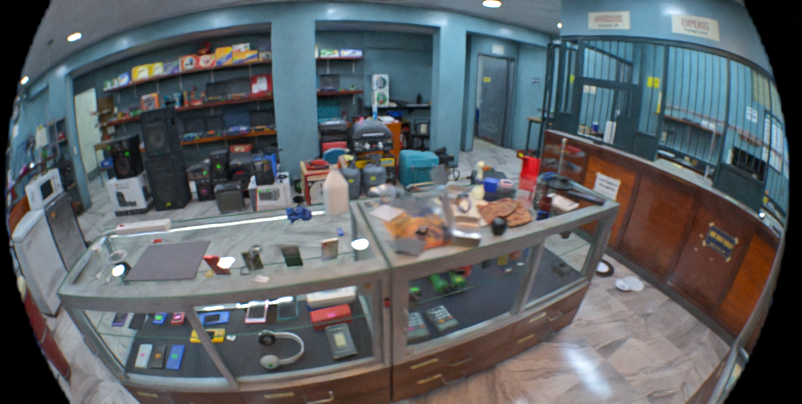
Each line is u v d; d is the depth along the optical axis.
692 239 1.394
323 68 4.902
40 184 1.065
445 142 4.546
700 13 0.992
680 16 1.205
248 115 4.669
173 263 0.711
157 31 2.506
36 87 1.506
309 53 3.391
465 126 5.668
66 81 2.005
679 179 1.492
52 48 1.183
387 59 5.291
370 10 3.431
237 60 4.008
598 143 2.309
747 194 0.927
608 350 1.305
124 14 1.811
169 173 2.894
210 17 2.745
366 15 3.441
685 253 1.452
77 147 2.548
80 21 1.237
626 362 1.175
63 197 1.430
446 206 0.939
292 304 0.933
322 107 5.109
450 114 4.398
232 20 2.874
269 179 3.064
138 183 2.755
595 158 2.335
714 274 1.146
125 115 3.743
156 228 0.866
